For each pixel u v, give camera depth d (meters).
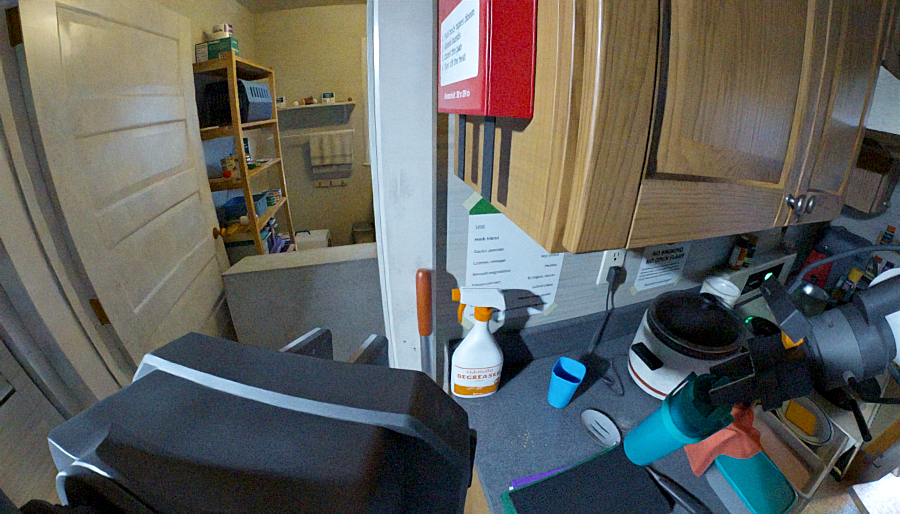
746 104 0.193
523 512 0.373
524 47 0.206
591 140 0.179
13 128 0.300
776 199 0.263
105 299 0.590
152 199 0.851
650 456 0.360
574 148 0.199
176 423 0.051
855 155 0.309
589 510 0.361
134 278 0.735
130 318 0.688
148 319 0.779
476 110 0.240
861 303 0.146
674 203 0.217
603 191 0.196
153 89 0.804
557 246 0.231
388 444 0.062
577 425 0.539
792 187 0.266
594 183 0.191
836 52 0.190
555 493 0.397
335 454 0.054
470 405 0.603
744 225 0.261
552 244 0.229
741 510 0.296
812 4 0.159
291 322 1.382
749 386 0.235
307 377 0.078
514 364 0.706
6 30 0.234
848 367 0.148
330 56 2.302
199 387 0.066
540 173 0.234
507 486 0.436
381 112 0.421
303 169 2.672
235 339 1.449
